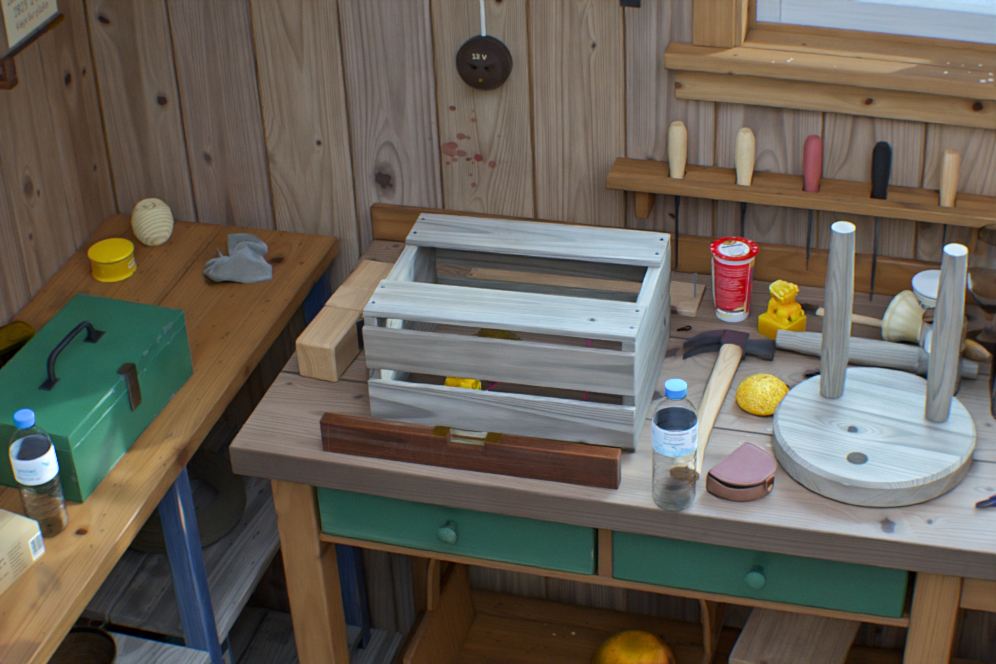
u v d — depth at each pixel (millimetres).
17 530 2055
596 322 2164
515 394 2223
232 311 2576
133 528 2160
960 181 2416
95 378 2238
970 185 2414
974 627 2841
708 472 2136
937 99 2344
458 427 2268
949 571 2046
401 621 3220
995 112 2327
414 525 2304
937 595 2108
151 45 2691
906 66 2329
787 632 2616
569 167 2597
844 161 2455
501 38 2511
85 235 2792
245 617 3207
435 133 2631
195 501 2801
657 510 2125
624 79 2496
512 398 2220
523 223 2393
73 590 2035
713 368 2354
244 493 2785
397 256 2694
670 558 2206
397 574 3156
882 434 2166
